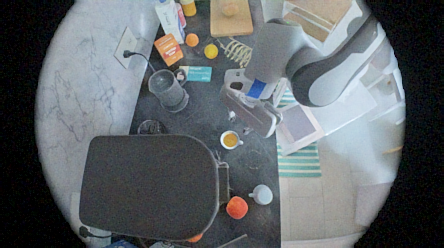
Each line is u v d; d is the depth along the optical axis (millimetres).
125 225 240
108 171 276
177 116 675
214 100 689
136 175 270
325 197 1279
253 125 454
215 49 728
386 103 1534
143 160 279
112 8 521
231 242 470
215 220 521
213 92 704
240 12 863
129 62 642
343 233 1148
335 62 254
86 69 441
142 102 715
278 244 477
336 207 1238
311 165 1383
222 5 899
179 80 742
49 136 327
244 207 477
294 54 343
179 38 800
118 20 562
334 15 1472
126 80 641
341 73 258
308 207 1265
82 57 422
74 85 402
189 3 834
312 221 1220
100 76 500
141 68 749
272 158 582
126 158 282
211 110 673
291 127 1272
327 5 1538
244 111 462
